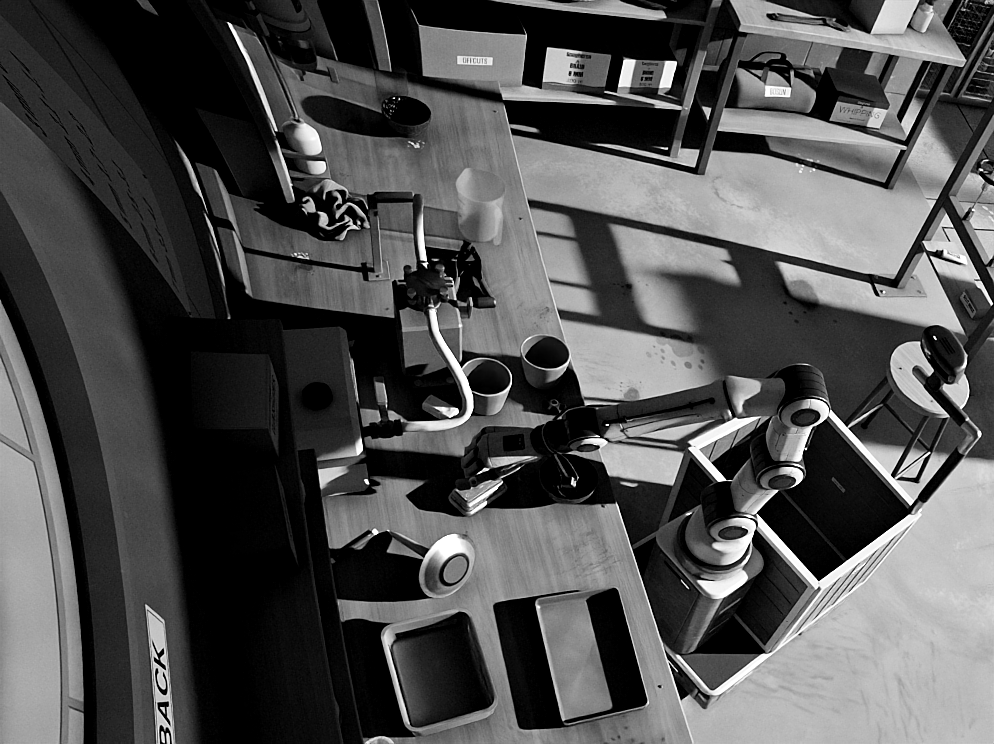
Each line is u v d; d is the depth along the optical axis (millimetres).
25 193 846
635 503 2913
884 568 3248
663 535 2208
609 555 1836
